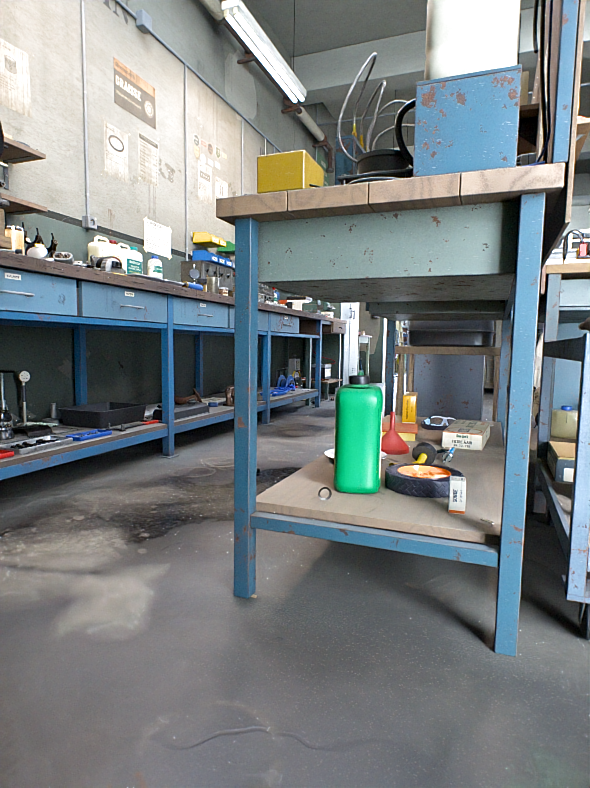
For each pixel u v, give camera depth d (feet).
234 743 2.453
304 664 3.069
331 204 3.274
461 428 6.350
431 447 5.082
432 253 3.266
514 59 2.964
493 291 4.105
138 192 10.807
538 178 2.832
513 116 2.908
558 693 2.847
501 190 2.905
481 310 6.602
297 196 3.352
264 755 2.384
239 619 3.561
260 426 12.059
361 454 4.065
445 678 2.960
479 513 3.687
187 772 2.283
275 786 2.218
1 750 2.390
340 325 19.050
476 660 3.136
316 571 4.339
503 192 2.913
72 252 9.219
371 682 2.914
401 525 3.492
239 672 2.985
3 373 8.045
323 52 17.539
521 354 3.002
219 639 3.316
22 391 7.987
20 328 8.291
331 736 2.506
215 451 9.155
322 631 3.427
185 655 3.140
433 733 2.536
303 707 2.704
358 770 2.308
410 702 2.755
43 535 5.053
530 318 2.967
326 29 16.382
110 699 2.743
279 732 2.527
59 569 4.302
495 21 2.923
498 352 8.872
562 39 2.738
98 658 3.097
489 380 21.861
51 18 8.548
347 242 3.462
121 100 10.179
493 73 2.929
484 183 2.934
